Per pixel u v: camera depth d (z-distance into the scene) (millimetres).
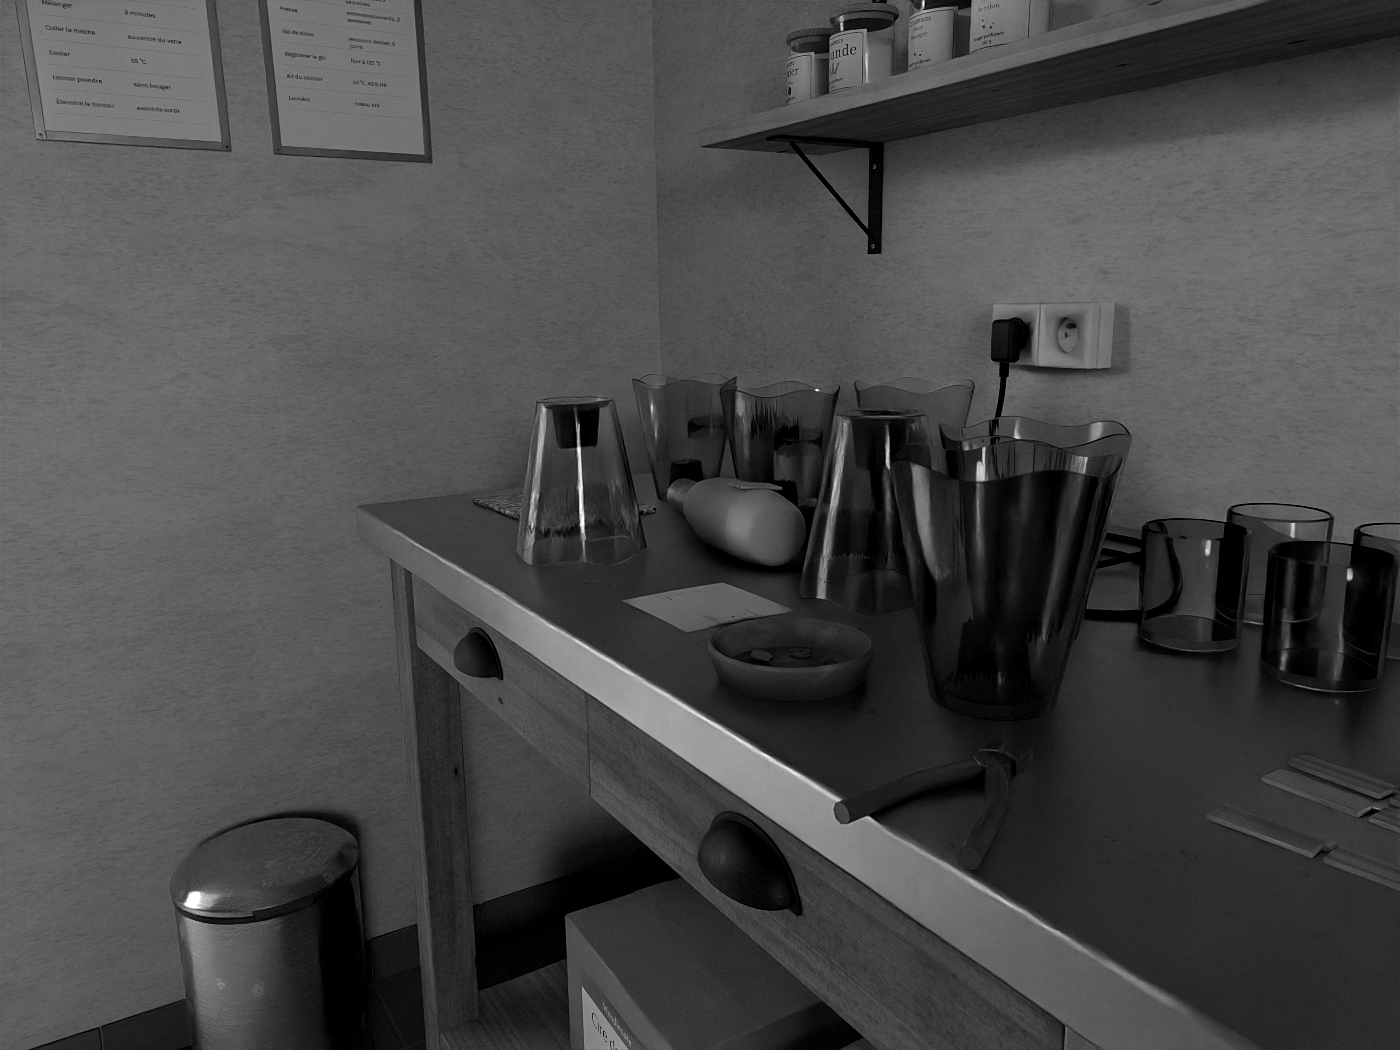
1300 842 472
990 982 505
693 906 1330
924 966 545
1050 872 455
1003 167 1213
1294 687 664
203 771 1640
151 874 1626
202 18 1471
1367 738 588
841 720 622
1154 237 1062
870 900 577
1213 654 726
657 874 2120
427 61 1638
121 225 1464
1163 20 814
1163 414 1077
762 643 738
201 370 1545
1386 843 477
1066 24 1120
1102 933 412
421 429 1727
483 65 1683
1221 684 671
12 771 1506
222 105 1498
